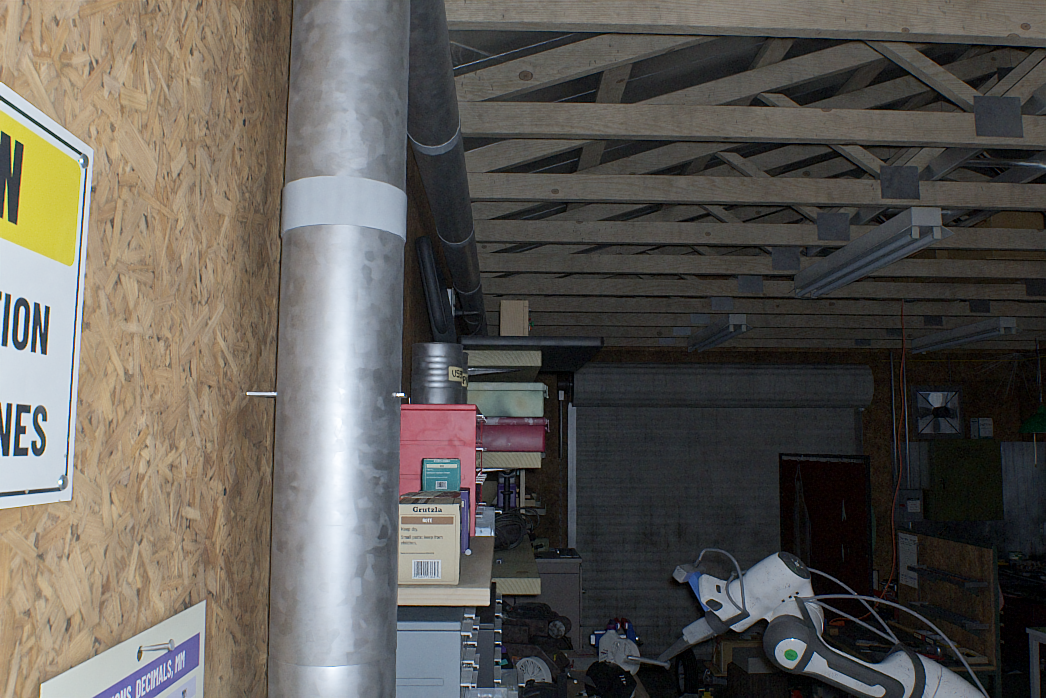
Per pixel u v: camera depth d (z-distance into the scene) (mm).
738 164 3554
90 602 429
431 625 997
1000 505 7106
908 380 7491
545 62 2306
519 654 3594
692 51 2737
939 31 1696
